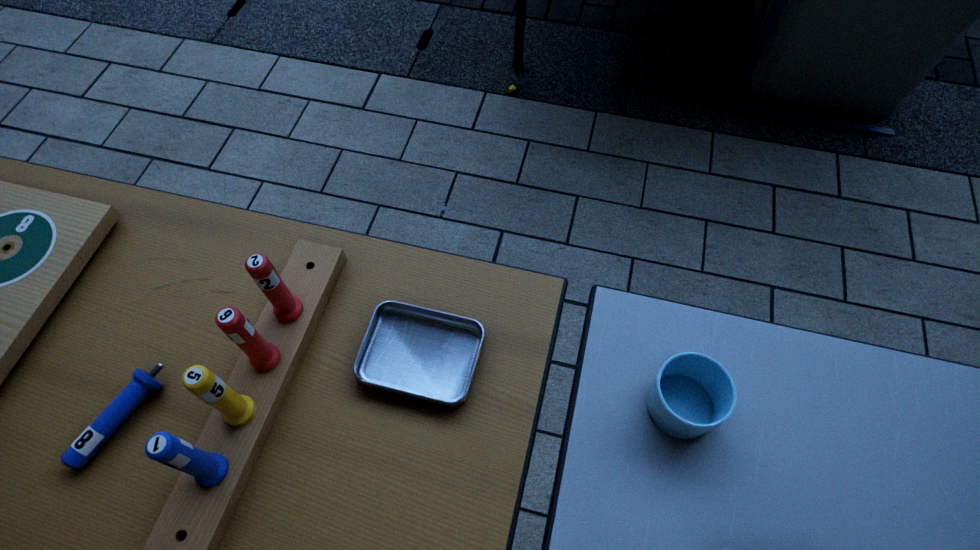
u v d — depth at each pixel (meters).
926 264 1.299
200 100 1.576
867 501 0.396
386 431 0.422
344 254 0.490
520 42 1.552
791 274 1.286
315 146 1.489
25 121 1.542
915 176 1.421
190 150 1.486
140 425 0.427
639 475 0.405
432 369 0.445
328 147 1.487
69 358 0.454
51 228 0.490
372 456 0.414
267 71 1.631
